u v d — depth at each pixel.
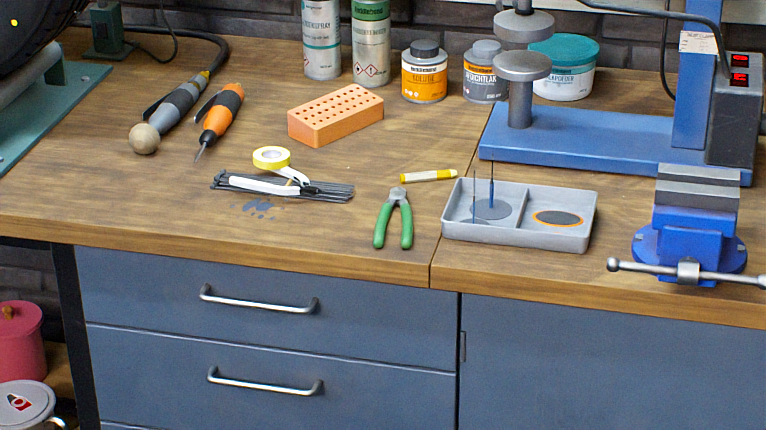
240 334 1.903
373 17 2.168
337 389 1.911
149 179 1.955
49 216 1.863
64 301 1.966
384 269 1.763
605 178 1.943
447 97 2.193
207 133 2.015
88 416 2.072
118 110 2.163
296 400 1.940
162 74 2.287
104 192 1.922
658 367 1.760
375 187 1.926
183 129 2.099
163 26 2.478
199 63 2.326
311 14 2.201
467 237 1.786
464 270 1.734
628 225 1.824
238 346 1.916
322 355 1.891
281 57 2.346
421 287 1.766
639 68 2.293
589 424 1.833
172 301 1.903
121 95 2.213
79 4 1.988
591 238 1.795
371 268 1.767
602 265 1.735
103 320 1.953
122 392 2.015
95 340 1.976
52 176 1.966
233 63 2.325
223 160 2.005
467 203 1.874
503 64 1.967
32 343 2.694
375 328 1.840
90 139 2.072
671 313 1.690
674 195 1.605
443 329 1.813
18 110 2.143
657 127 2.020
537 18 1.930
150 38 2.429
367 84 2.228
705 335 1.718
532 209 1.857
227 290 1.870
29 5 1.903
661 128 2.016
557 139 1.988
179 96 2.115
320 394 1.923
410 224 1.804
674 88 2.214
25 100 2.176
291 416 1.957
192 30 2.424
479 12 2.314
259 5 2.409
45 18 1.919
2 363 2.688
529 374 1.816
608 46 2.289
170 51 2.375
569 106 2.157
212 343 1.924
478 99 2.165
